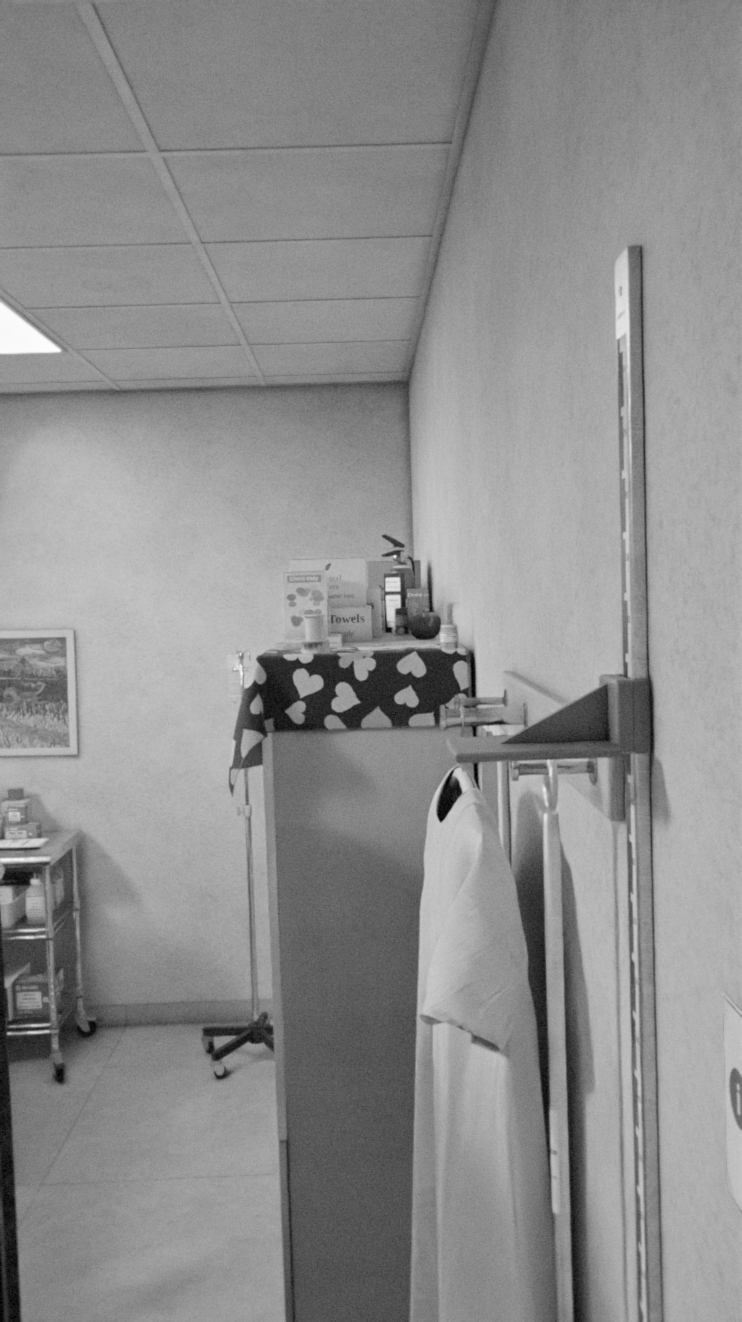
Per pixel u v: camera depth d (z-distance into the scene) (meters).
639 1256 1.004
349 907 2.429
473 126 2.093
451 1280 1.404
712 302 0.747
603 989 1.179
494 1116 1.360
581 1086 1.328
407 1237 2.478
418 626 2.947
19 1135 4.066
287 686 2.392
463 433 2.485
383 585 3.757
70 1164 3.844
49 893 4.479
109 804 4.995
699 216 0.769
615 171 1.003
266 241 2.881
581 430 1.190
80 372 4.479
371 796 2.414
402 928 2.433
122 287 3.273
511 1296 1.347
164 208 2.620
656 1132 0.969
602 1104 1.208
